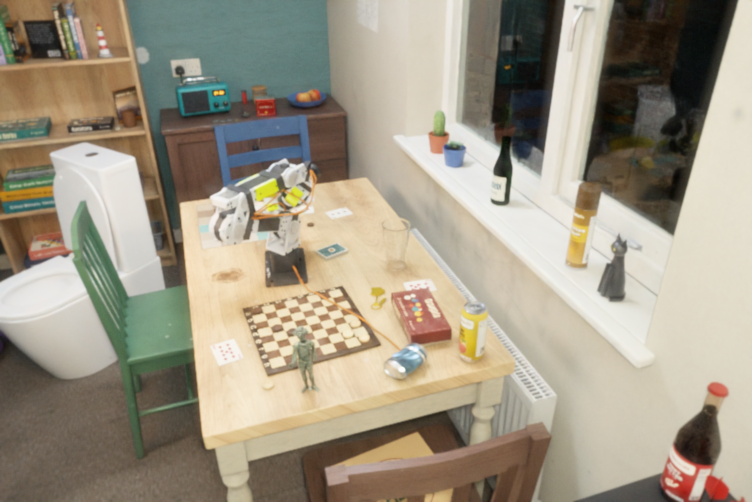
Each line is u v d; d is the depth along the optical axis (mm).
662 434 1223
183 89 2963
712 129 983
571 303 1381
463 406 2005
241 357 1483
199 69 3165
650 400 1241
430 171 2079
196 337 1557
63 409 2379
